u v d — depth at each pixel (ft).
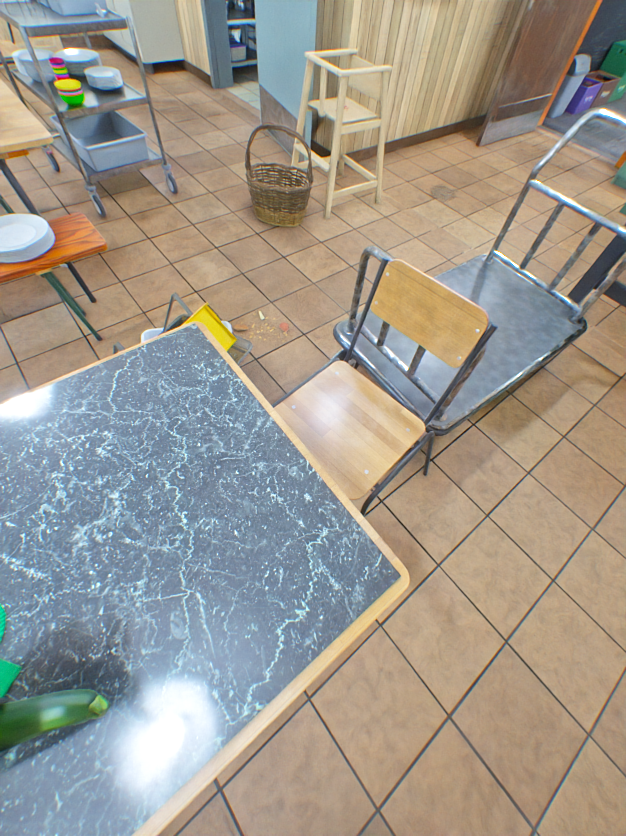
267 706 1.616
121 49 13.451
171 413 2.390
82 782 1.436
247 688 1.638
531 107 11.358
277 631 1.767
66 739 1.499
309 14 7.129
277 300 6.685
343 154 9.065
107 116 8.048
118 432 2.284
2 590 1.769
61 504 2.015
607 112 4.403
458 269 6.035
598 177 10.795
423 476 4.956
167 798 1.430
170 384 2.517
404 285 3.194
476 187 9.804
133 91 7.057
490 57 10.520
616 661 3.930
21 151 5.989
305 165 8.706
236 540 1.984
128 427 2.309
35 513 1.978
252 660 1.696
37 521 1.956
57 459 2.155
